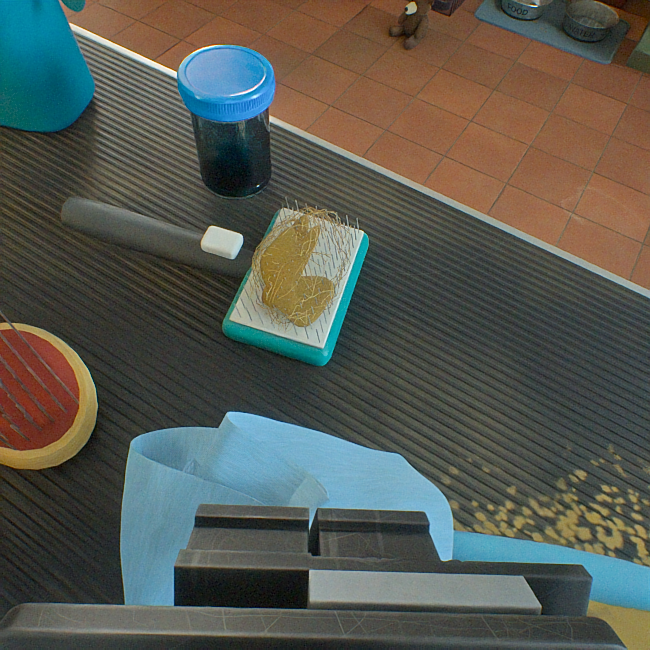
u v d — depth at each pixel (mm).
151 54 1783
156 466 213
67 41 371
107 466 266
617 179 1584
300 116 1657
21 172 368
